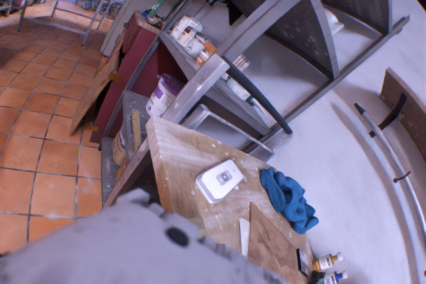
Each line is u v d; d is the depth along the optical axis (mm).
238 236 206
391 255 206
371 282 235
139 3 1265
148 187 600
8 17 883
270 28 486
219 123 802
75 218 768
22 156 693
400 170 193
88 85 1333
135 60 673
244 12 494
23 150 709
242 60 450
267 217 292
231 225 209
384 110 244
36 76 965
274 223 300
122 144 861
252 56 652
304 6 190
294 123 512
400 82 128
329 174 410
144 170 273
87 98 908
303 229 336
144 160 274
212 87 336
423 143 127
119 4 3279
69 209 768
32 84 910
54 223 680
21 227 553
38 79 969
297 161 502
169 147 213
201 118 287
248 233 221
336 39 324
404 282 139
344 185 368
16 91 785
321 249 399
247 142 671
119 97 839
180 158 215
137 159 408
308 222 348
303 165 484
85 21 2268
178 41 460
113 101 849
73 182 854
